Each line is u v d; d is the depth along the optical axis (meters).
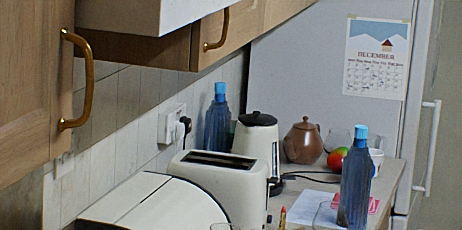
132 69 2.535
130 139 2.590
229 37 2.167
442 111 4.423
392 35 3.348
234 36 2.204
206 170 2.566
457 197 4.494
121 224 2.183
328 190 3.050
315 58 3.440
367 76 3.404
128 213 2.247
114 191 2.370
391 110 3.408
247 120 2.934
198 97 3.109
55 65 1.361
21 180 2.021
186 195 2.423
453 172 4.472
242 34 2.267
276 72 3.490
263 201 2.594
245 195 2.556
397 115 3.407
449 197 4.504
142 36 1.998
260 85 3.517
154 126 2.754
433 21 3.386
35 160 1.343
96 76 2.322
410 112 3.392
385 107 3.412
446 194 4.504
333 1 3.377
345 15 3.377
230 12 2.173
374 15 3.350
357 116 3.446
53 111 1.374
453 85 4.383
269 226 2.727
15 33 1.244
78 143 2.276
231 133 3.163
